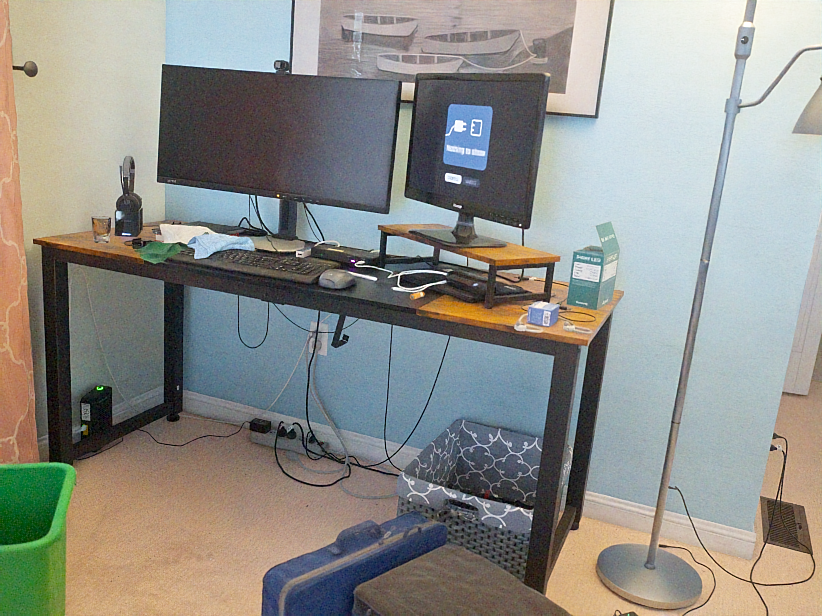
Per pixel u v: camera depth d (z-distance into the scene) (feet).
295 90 7.475
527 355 7.927
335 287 6.268
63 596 4.702
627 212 7.268
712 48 6.721
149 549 6.768
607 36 6.949
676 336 7.323
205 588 6.299
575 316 6.079
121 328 8.964
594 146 7.262
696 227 7.062
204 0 8.536
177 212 9.249
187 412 9.747
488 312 5.968
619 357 7.570
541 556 5.943
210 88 7.822
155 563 6.575
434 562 5.455
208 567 6.583
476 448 7.878
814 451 10.238
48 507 4.749
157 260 6.775
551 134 7.391
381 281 6.732
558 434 5.693
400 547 5.459
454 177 6.681
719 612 6.572
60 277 7.361
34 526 4.750
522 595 5.146
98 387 8.559
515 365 7.999
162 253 6.857
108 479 7.914
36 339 7.840
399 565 5.513
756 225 6.868
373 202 7.252
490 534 6.396
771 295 6.936
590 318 6.057
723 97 6.765
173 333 9.116
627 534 7.716
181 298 9.114
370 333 8.575
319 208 8.506
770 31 6.529
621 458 7.765
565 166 7.401
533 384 7.965
